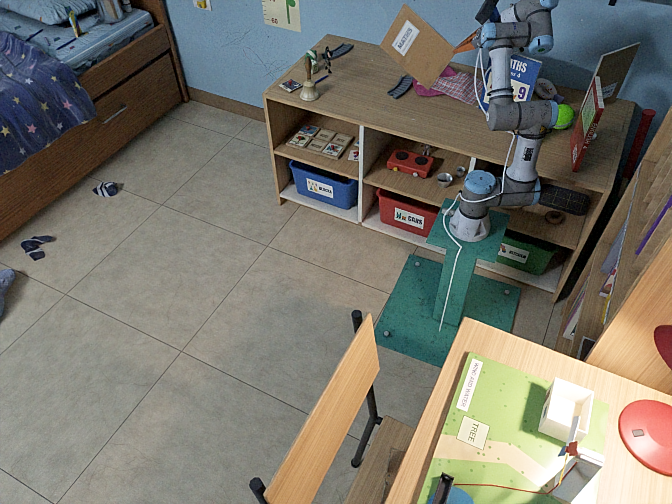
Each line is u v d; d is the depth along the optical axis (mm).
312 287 2164
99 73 2483
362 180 2120
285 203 2506
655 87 1895
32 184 2367
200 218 2449
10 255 2316
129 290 2173
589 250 2121
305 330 2025
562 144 1798
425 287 2138
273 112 2146
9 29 2566
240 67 2763
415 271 2195
